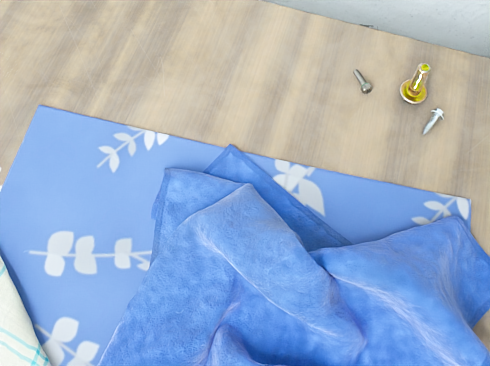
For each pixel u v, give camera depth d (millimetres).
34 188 453
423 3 624
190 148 465
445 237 391
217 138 471
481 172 436
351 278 360
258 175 445
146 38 534
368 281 355
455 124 462
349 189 436
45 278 411
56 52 532
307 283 354
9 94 508
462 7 607
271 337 372
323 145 460
